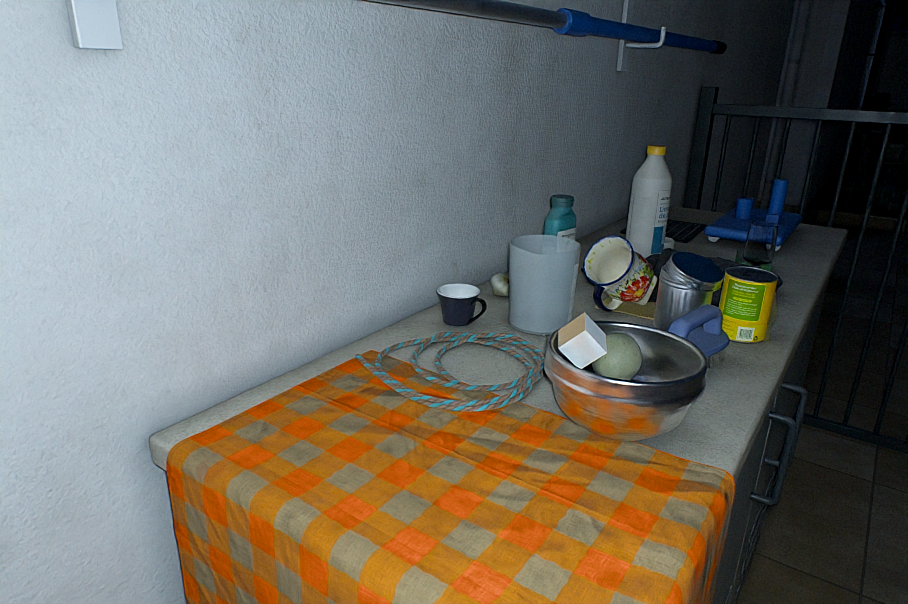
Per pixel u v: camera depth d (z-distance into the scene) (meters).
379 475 0.637
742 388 0.837
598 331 0.742
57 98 0.559
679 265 0.966
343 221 0.890
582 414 0.685
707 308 0.882
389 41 0.887
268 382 0.821
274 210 0.785
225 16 0.674
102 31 0.566
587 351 0.725
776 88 3.405
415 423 0.732
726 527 0.661
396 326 1.010
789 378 1.328
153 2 0.609
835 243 1.597
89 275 0.616
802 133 4.874
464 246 1.167
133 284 0.655
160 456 0.691
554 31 1.268
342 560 0.536
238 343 0.784
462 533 0.560
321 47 0.790
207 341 0.746
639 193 1.347
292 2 0.740
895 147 7.256
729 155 2.820
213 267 0.730
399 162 0.962
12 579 0.619
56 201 0.577
